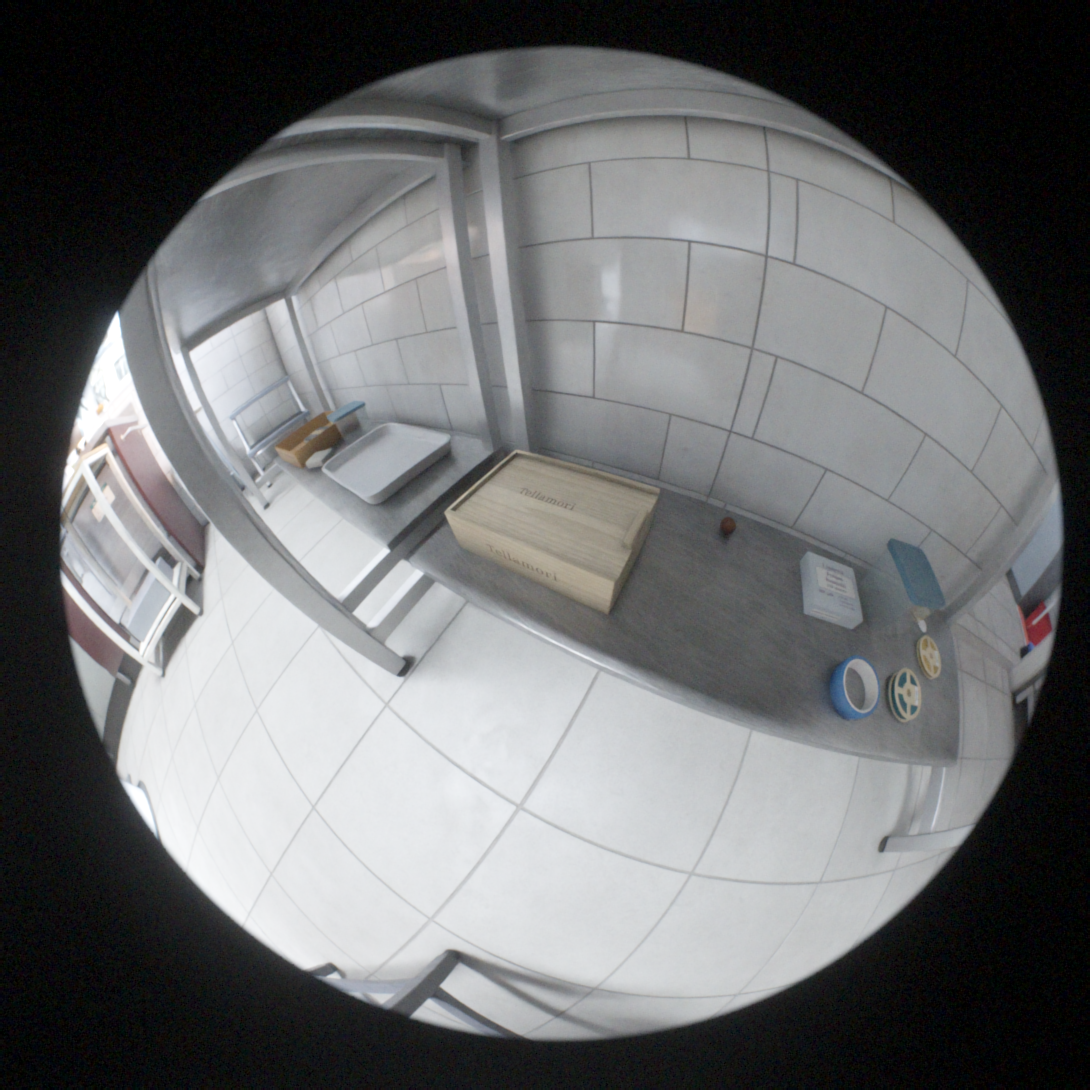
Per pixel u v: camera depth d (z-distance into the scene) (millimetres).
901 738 165
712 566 412
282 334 838
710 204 173
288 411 1245
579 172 192
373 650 384
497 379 580
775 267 201
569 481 447
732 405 389
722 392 384
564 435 611
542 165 191
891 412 222
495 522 394
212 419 514
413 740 388
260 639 490
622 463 589
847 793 226
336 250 402
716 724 387
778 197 112
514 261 324
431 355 605
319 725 379
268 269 282
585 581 339
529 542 355
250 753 288
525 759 376
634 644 342
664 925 153
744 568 405
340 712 405
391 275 448
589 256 312
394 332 591
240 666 429
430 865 237
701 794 312
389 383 757
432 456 629
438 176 190
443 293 456
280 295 519
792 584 377
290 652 478
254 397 847
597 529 376
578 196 230
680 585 394
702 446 470
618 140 125
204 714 298
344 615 322
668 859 245
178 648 399
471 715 424
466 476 608
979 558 165
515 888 223
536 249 329
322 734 368
